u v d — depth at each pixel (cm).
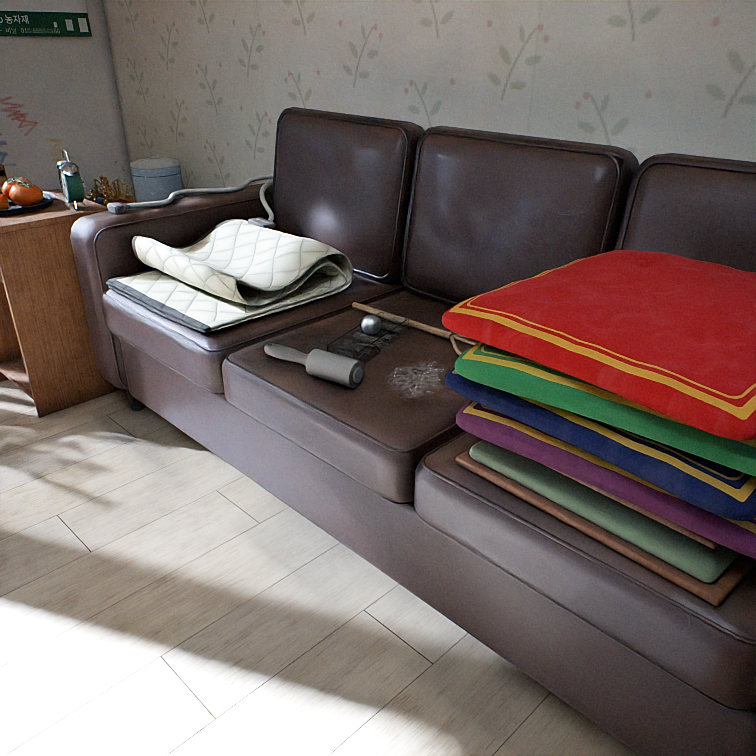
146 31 276.1
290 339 149.4
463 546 108.1
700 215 120.7
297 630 133.7
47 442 193.6
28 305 192.7
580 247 138.6
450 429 119.0
